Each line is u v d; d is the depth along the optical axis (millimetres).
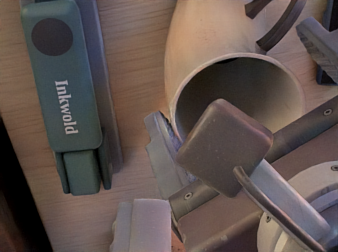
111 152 600
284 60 572
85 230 651
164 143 400
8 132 599
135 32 557
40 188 628
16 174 657
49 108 529
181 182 365
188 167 239
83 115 533
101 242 658
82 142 544
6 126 597
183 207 328
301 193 281
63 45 504
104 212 642
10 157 650
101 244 660
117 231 154
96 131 542
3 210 581
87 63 518
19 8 546
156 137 409
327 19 546
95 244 659
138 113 593
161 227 156
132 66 572
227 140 236
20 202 653
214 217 310
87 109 531
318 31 407
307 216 252
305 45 429
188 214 321
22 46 561
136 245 149
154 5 547
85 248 662
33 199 634
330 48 387
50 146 548
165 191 365
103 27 555
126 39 560
